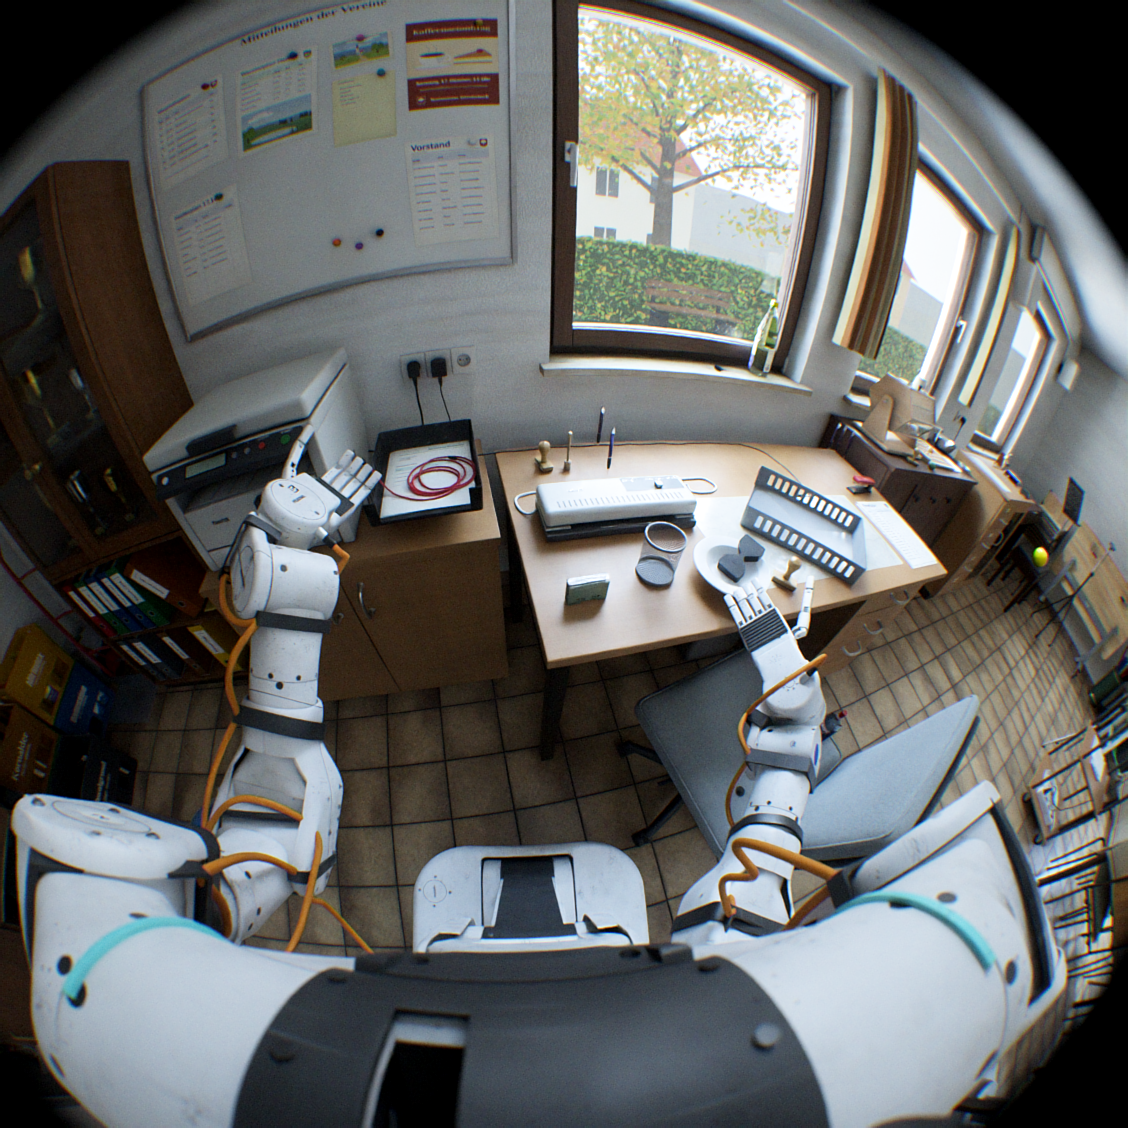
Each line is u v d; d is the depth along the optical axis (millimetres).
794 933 77
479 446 1122
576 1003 61
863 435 1118
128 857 85
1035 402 982
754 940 89
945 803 932
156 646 1164
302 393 583
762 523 818
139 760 1115
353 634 1037
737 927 254
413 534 871
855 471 1120
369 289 740
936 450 1227
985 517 1111
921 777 335
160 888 95
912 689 1310
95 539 689
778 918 275
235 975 54
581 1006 59
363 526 896
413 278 746
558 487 827
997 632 1474
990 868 52
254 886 216
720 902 278
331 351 784
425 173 518
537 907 493
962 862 60
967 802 86
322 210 528
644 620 691
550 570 768
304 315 741
